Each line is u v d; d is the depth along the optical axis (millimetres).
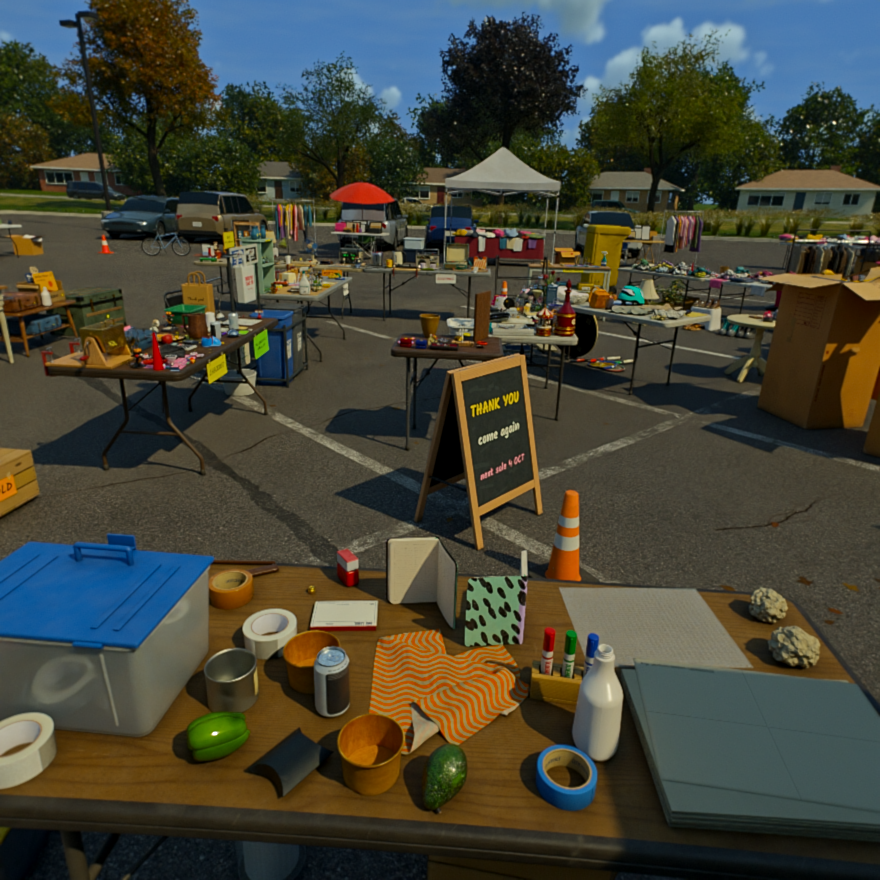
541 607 1593
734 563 3261
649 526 3606
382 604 1584
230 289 5495
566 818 1054
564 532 2926
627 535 3499
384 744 1164
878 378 5317
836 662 1441
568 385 6377
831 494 4096
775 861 1004
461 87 42410
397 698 1288
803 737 1190
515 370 3481
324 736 1195
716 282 10229
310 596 1608
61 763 1131
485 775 1126
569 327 4857
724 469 4431
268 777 1104
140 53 38469
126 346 3823
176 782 1098
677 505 3872
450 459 3531
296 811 1052
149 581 1261
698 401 5975
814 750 1163
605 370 6971
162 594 1222
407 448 4576
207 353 4009
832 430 5291
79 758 1141
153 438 4663
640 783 1122
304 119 43239
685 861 1005
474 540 3289
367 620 1503
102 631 1117
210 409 5328
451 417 3338
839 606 2942
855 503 3982
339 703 1224
